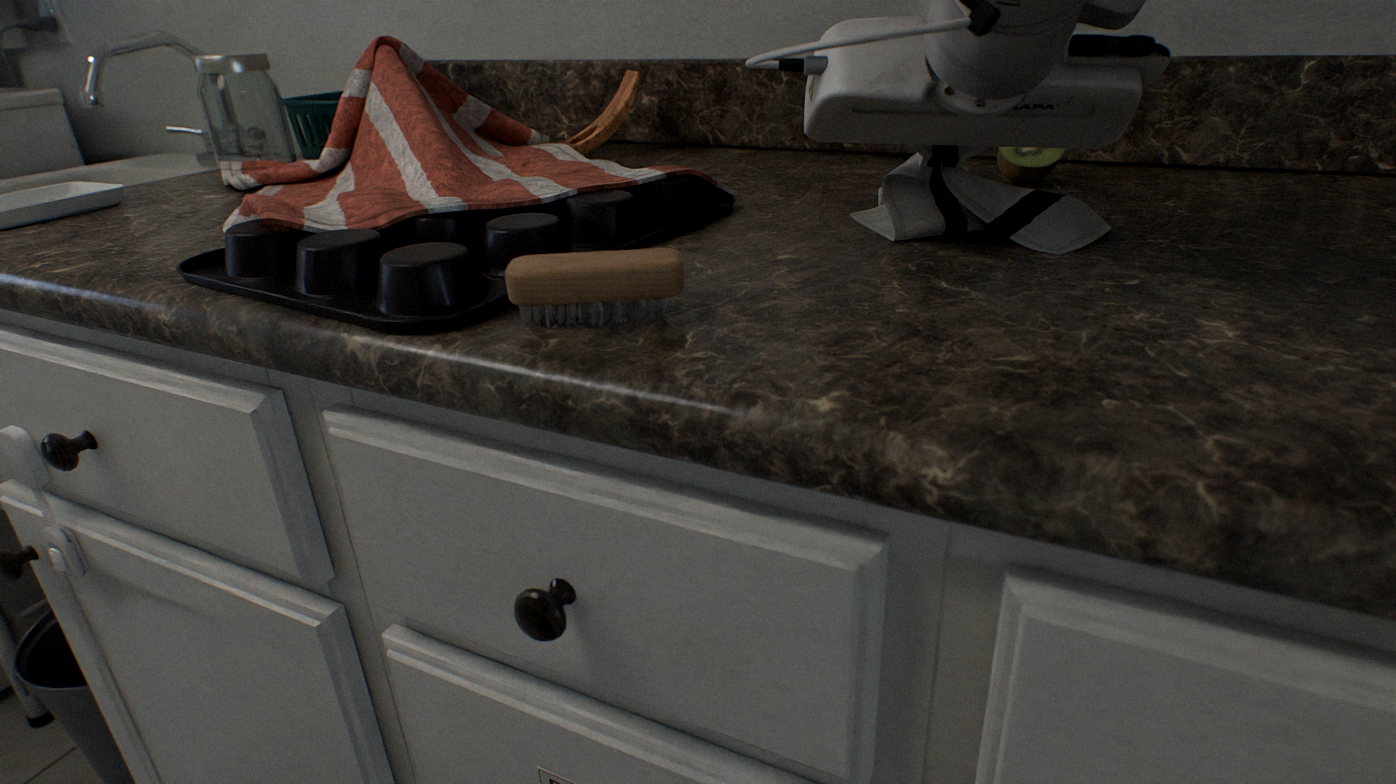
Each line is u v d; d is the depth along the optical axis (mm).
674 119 978
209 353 508
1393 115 685
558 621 423
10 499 765
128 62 1411
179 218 716
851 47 475
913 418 331
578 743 503
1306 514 267
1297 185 688
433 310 459
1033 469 301
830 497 371
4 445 681
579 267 422
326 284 496
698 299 473
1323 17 695
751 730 427
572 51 1024
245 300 500
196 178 898
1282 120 720
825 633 377
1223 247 532
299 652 620
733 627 402
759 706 417
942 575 361
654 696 451
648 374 379
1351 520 263
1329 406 328
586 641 459
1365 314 417
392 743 657
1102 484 291
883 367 377
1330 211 607
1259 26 716
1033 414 330
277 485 544
